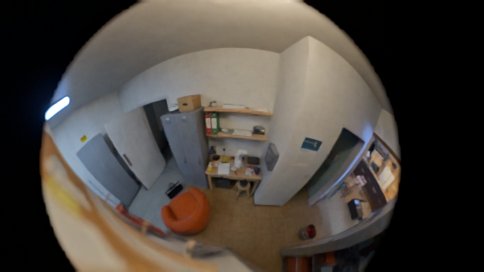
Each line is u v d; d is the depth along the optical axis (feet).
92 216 0.283
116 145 3.942
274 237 4.569
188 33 1.138
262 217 5.751
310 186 6.487
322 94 1.376
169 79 3.718
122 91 3.911
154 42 1.060
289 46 1.249
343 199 4.854
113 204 4.928
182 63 3.088
